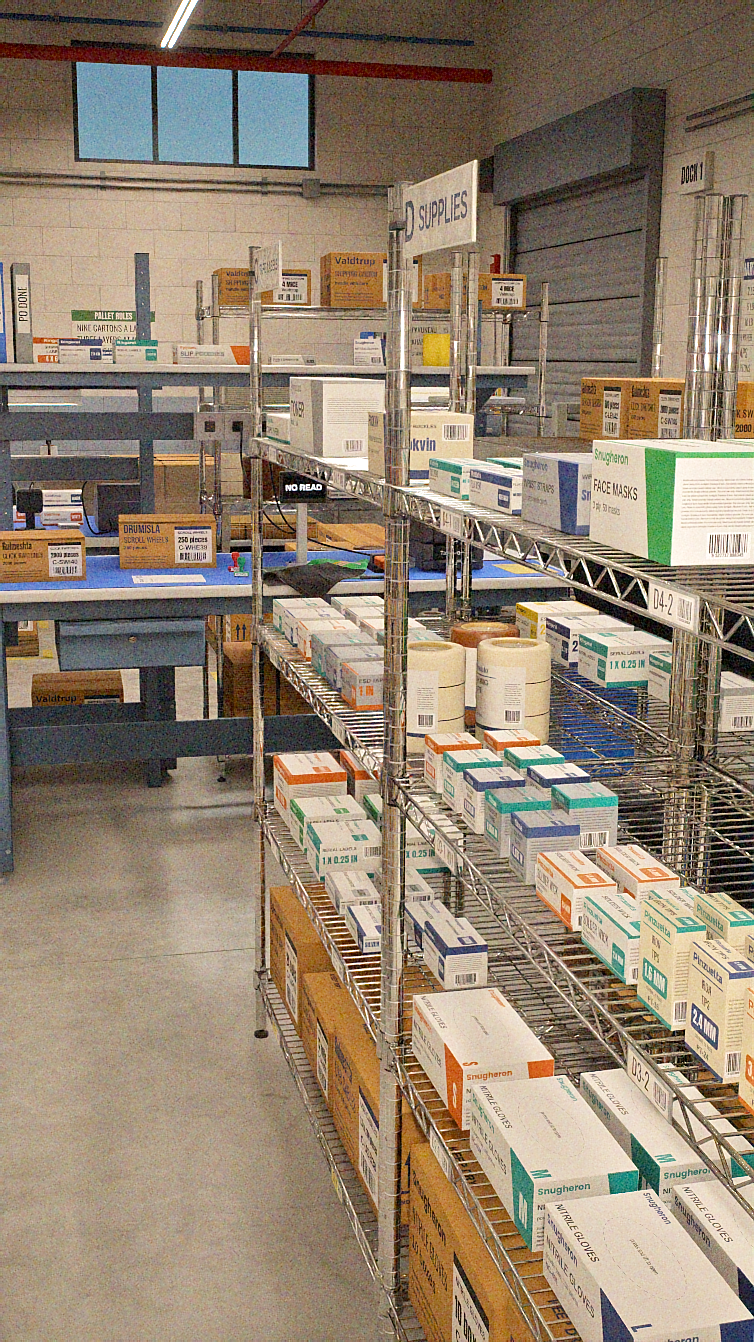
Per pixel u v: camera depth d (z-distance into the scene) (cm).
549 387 1031.9
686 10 815.5
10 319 1113.5
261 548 323.6
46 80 1086.1
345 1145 265.9
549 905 159.8
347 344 1176.0
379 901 268.5
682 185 817.6
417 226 187.4
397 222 192.7
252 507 321.6
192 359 473.5
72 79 1098.5
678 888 152.5
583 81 962.2
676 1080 189.6
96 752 514.4
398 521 202.4
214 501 533.5
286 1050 307.8
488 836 179.9
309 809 305.0
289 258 1152.2
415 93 1149.3
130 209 1117.7
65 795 535.3
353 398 259.8
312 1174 288.9
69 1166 290.9
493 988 216.8
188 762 580.0
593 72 945.5
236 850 477.5
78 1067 331.3
